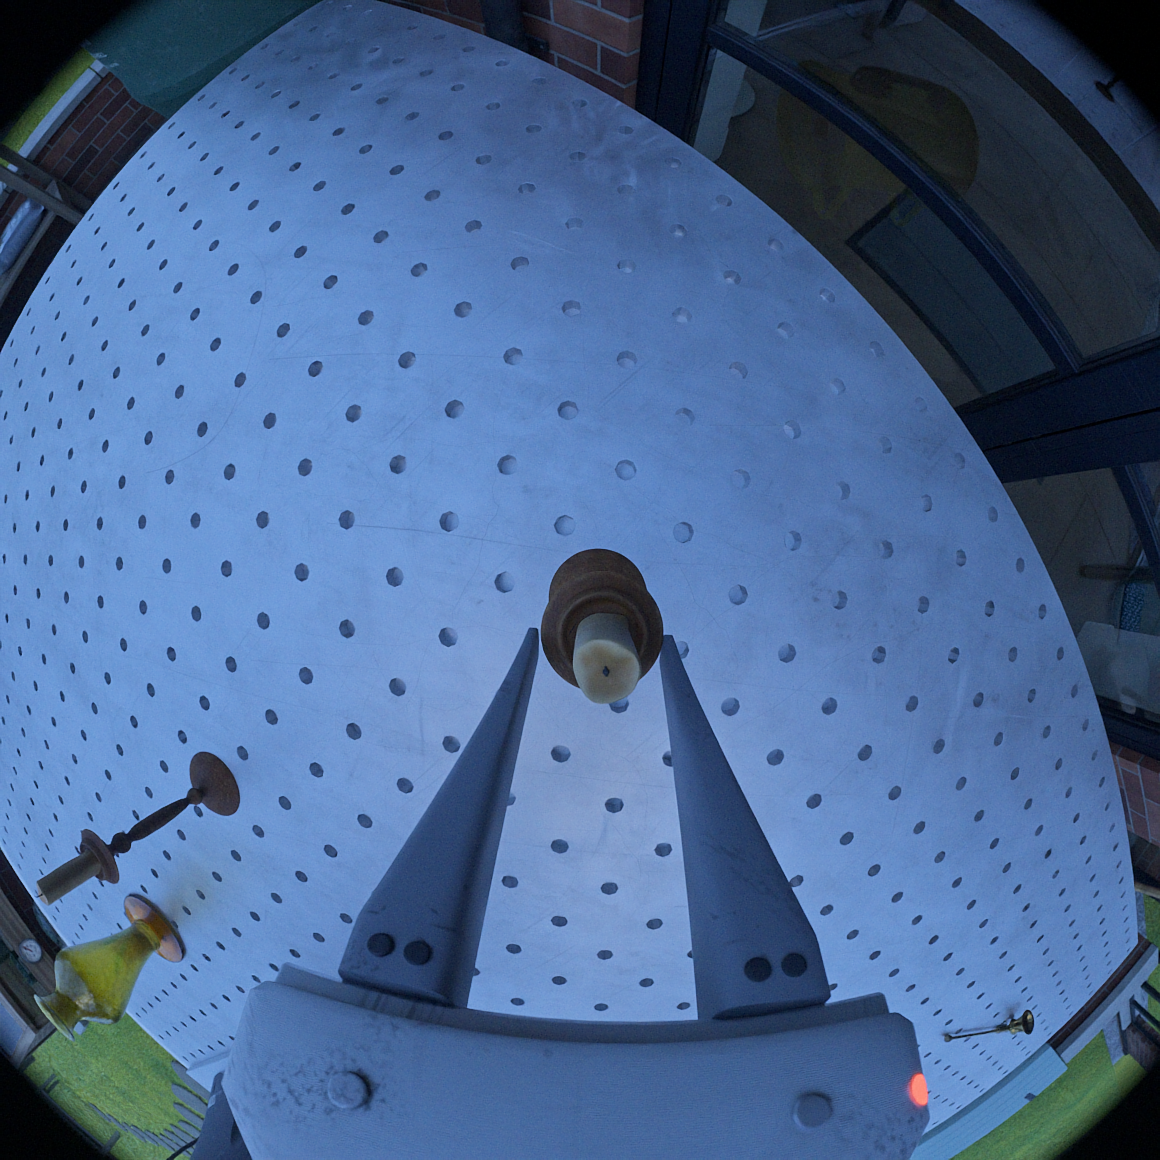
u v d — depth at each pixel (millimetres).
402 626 301
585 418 290
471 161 275
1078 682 294
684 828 102
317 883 319
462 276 284
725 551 294
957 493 287
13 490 302
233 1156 216
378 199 279
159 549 301
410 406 291
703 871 82
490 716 121
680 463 291
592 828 309
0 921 594
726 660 299
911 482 287
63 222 922
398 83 267
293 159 275
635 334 285
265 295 286
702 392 287
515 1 410
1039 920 314
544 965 319
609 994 321
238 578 301
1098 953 322
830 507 290
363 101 269
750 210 275
